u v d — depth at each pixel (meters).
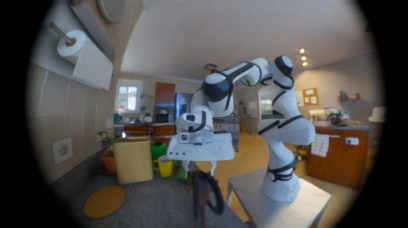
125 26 0.466
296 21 0.729
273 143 0.300
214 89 0.216
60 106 0.124
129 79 2.294
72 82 0.169
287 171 0.231
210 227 0.130
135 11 0.526
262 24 0.940
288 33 0.970
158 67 2.264
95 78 0.215
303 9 0.540
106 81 0.287
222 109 0.273
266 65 0.345
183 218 0.155
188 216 0.163
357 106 0.725
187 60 2.029
